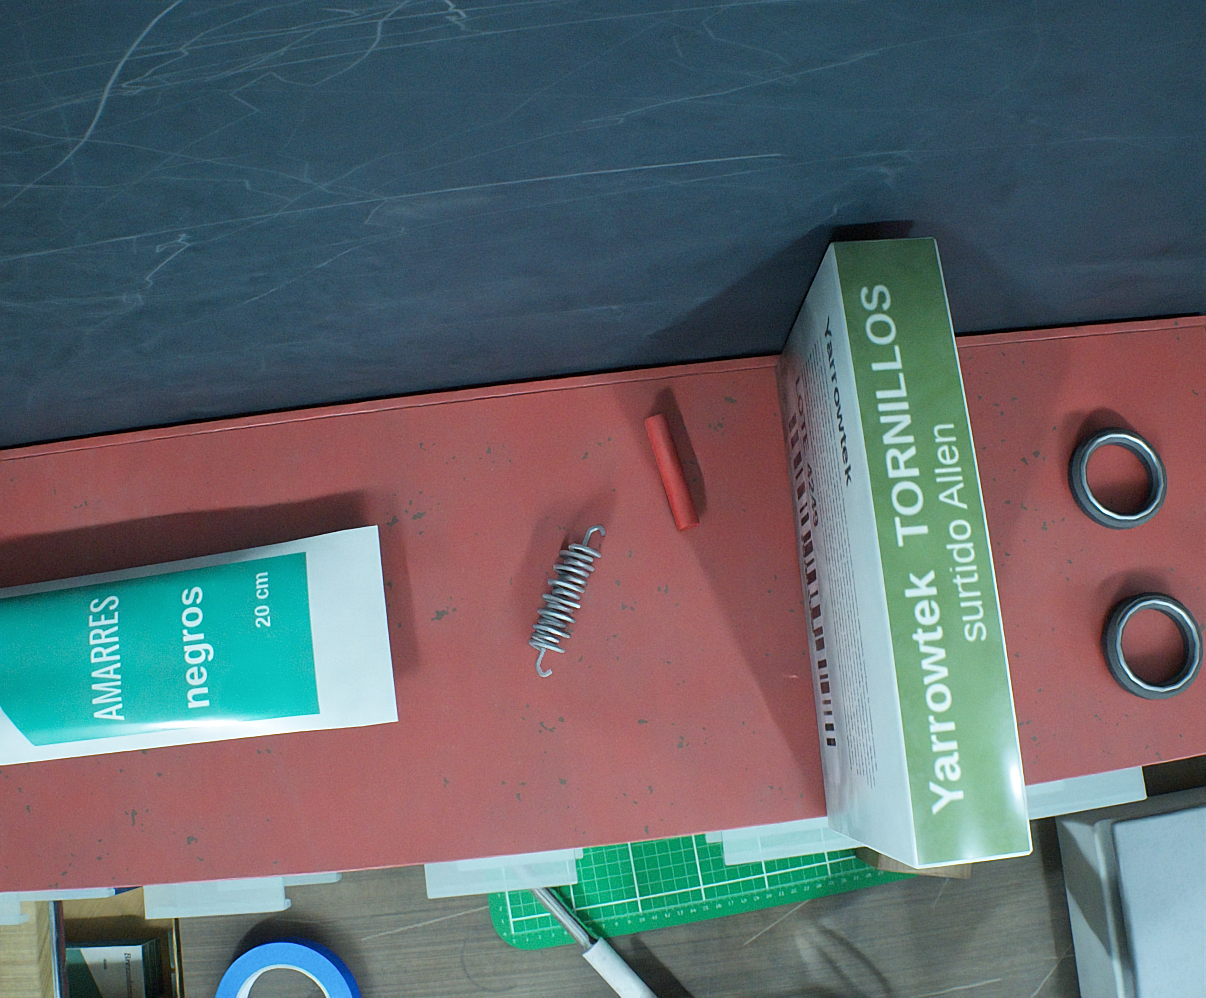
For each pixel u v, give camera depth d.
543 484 0.341
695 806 0.317
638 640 0.329
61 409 0.322
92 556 0.337
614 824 0.316
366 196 0.223
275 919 0.737
